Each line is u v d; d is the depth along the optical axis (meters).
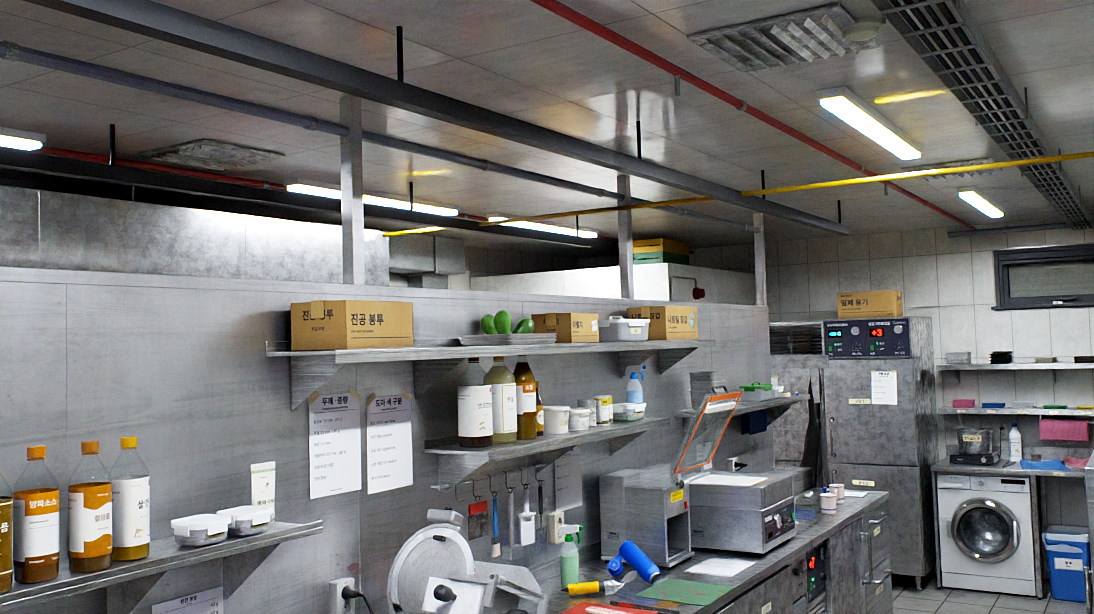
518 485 3.674
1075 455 6.794
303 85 2.882
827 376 6.986
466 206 5.475
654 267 6.756
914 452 6.647
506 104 3.181
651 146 3.937
